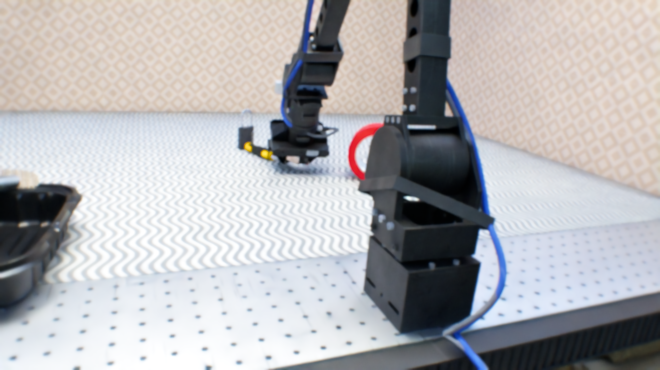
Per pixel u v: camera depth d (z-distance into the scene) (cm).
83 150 98.0
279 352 40.4
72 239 57.8
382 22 166.0
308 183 87.5
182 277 51.3
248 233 63.7
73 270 50.6
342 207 76.4
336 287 51.8
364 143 125.3
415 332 44.7
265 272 53.9
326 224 68.9
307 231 65.9
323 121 153.5
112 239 58.7
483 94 147.1
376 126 88.0
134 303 45.8
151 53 142.2
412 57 45.0
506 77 137.4
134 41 139.5
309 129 87.5
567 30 116.6
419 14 44.0
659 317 53.0
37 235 57.6
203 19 144.6
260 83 157.1
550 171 110.8
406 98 46.9
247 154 104.8
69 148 98.7
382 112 176.9
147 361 37.9
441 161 44.4
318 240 63.2
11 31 127.4
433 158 44.1
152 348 39.5
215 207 72.1
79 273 50.1
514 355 44.9
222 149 107.6
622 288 56.1
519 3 131.2
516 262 61.3
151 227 63.2
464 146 45.5
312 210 74.0
